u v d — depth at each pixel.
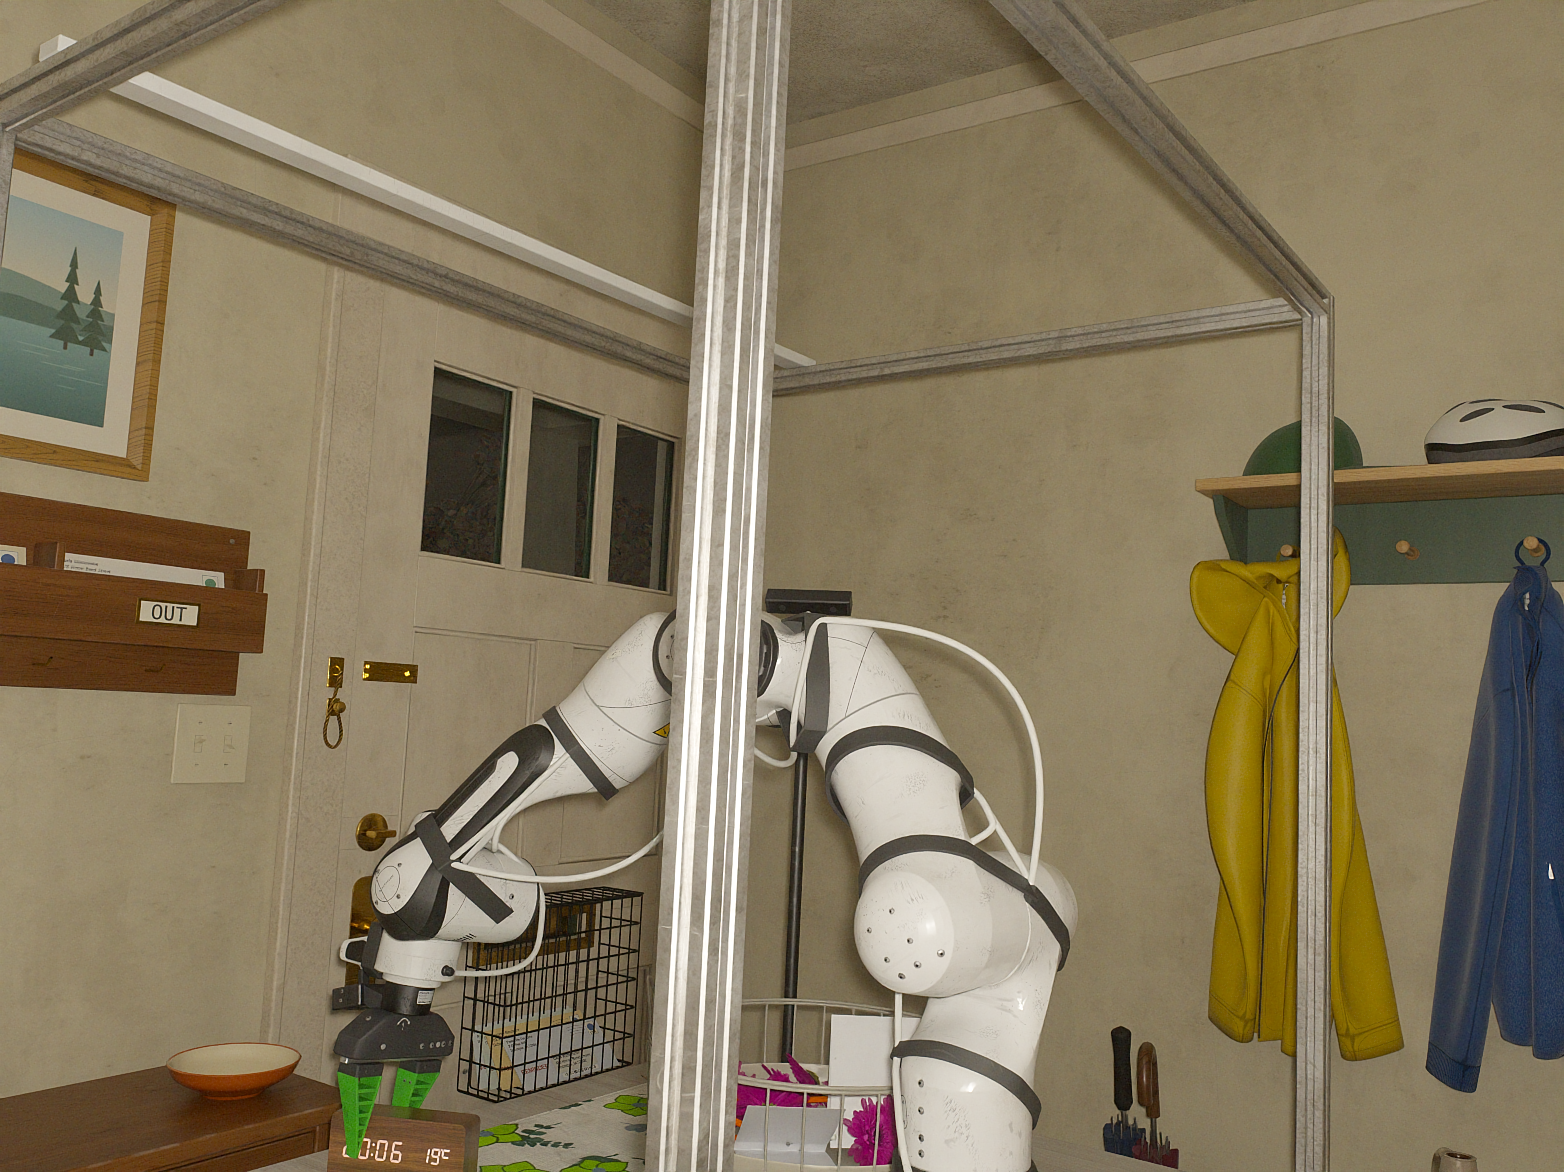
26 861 1.679
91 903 1.746
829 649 1.175
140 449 1.796
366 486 2.101
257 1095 1.684
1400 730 2.171
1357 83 2.328
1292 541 2.289
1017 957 1.065
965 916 1.006
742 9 0.634
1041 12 0.903
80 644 1.726
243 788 1.932
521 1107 1.648
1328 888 1.462
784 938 2.818
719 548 0.605
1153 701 2.415
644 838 2.685
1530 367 2.121
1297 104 2.385
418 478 2.208
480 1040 2.280
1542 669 1.972
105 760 1.765
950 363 1.807
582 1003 2.527
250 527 1.949
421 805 2.217
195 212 1.886
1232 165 2.442
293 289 2.017
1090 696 2.485
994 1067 1.045
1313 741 1.477
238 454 1.935
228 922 1.908
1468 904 2.009
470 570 2.299
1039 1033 1.079
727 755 0.599
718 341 0.629
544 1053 2.346
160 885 1.825
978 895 1.028
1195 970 2.318
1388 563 2.196
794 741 1.169
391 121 2.176
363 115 2.130
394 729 2.158
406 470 2.188
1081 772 2.479
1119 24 2.556
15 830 1.669
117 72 1.061
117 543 1.770
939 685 2.672
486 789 1.280
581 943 2.505
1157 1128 2.325
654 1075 0.593
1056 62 0.970
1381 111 2.299
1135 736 2.427
